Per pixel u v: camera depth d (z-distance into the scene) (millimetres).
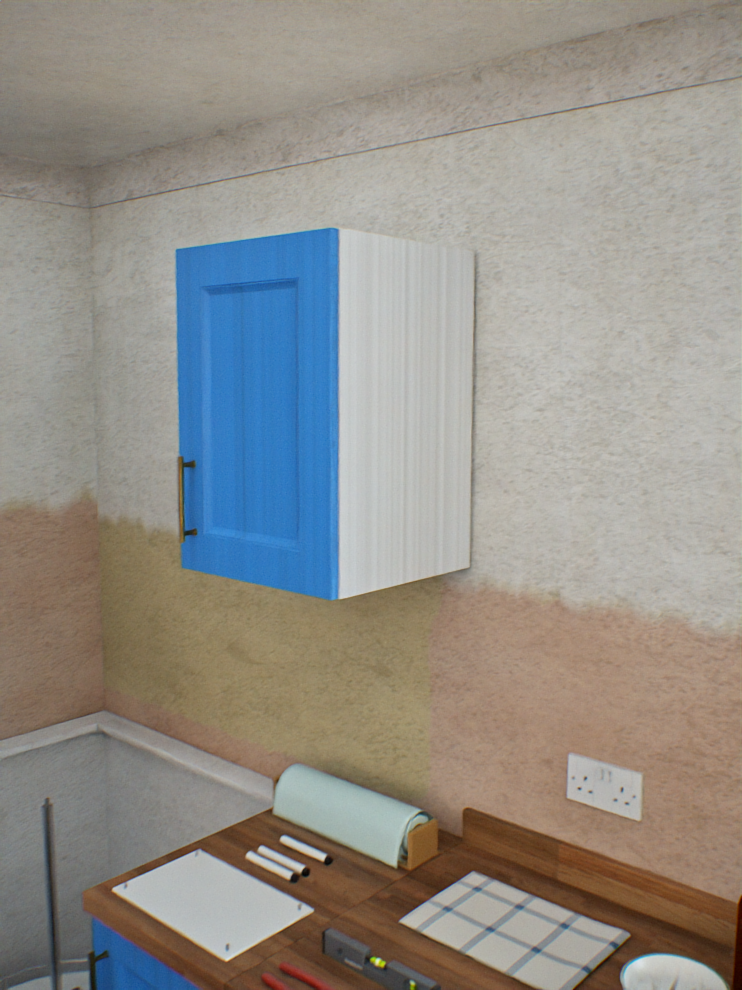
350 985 1464
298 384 1584
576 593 1721
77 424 2656
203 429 1758
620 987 1458
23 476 2547
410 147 1878
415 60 1647
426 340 1703
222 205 2260
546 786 1801
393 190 1916
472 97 1742
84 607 2722
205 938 1576
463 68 1679
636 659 1654
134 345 2542
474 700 1896
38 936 2660
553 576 1750
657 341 1577
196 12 1427
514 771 1847
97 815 2776
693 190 1513
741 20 1393
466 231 1808
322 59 1643
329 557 1570
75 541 2682
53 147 2278
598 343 1648
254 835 1949
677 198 1532
